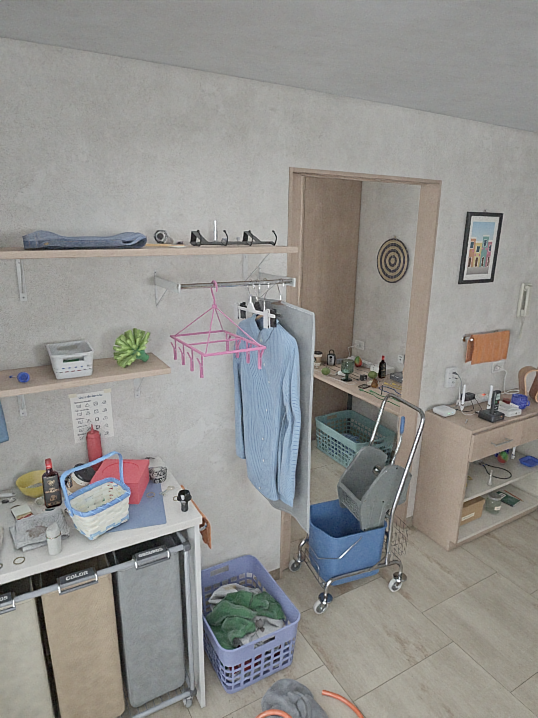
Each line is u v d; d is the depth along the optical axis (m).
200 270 1.881
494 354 2.832
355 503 2.353
